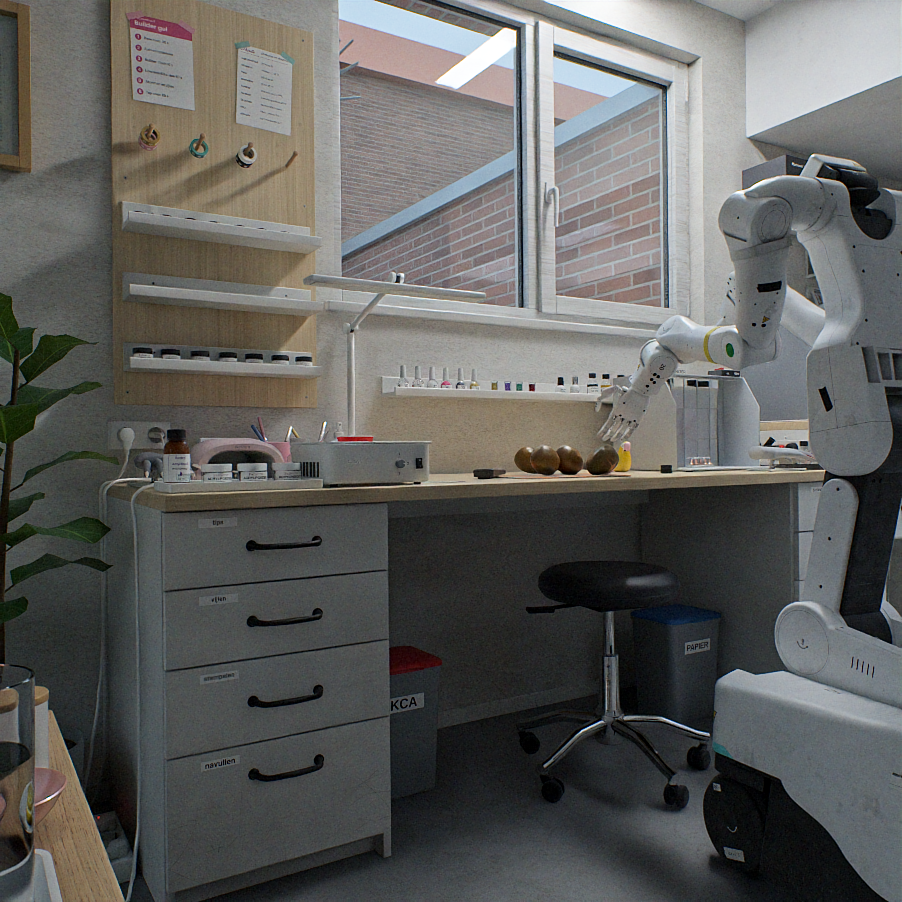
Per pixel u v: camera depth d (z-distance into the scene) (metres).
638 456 2.538
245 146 2.074
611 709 2.067
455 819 1.822
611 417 2.052
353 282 1.900
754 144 3.198
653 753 1.914
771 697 1.487
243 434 2.124
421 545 2.402
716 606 2.571
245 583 1.499
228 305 2.031
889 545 1.586
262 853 1.500
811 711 1.417
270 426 2.163
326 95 2.251
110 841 1.648
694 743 2.275
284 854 1.522
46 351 1.551
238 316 2.107
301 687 1.541
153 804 1.502
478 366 2.511
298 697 1.495
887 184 3.678
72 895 0.683
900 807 1.277
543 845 1.699
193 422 2.057
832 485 1.580
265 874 1.564
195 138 2.052
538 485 1.817
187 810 1.430
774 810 1.454
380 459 1.648
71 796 0.880
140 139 1.955
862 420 1.478
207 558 1.450
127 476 1.974
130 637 1.686
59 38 1.901
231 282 2.086
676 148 3.031
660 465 2.262
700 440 2.674
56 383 1.894
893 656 1.423
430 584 2.417
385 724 1.634
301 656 1.542
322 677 1.564
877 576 1.592
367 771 1.613
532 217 2.705
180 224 1.938
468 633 2.487
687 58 3.055
